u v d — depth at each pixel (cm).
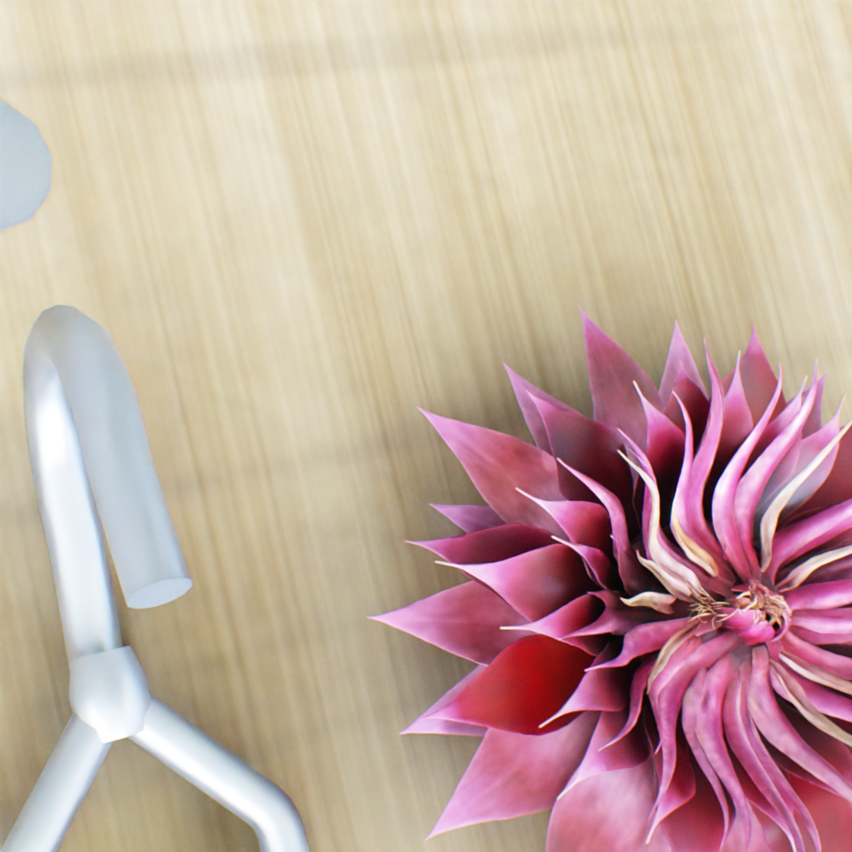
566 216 21.7
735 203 23.0
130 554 14.0
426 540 19.9
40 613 17.8
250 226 19.7
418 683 19.5
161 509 14.3
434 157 21.0
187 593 18.5
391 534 19.7
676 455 19.0
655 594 18.7
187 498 18.7
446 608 18.4
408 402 20.2
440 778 19.4
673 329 22.1
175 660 18.3
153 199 19.3
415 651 19.6
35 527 17.9
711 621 18.5
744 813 16.9
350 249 20.2
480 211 21.2
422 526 19.9
